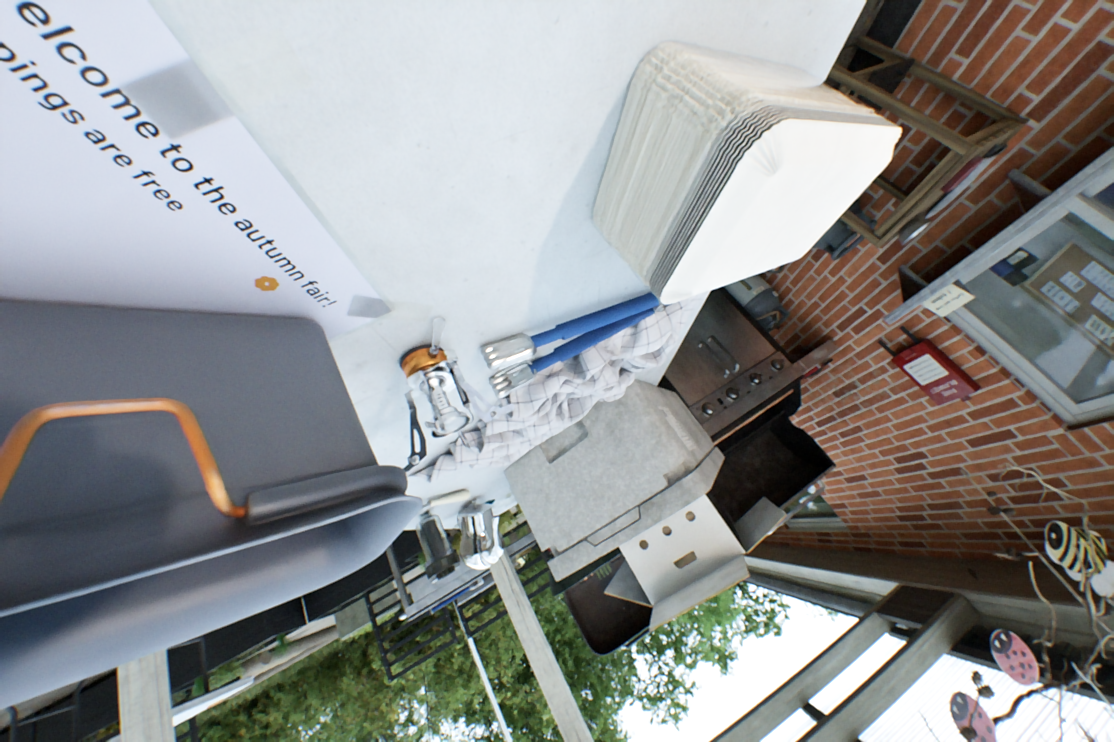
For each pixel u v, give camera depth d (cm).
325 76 13.0
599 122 21.1
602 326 43.0
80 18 8.7
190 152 12.4
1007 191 114.6
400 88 14.6
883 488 224.4
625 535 64.7
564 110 19.3
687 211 19.7
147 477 11.3
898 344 175.5
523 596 164.5
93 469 10.6
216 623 16.7
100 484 10.4
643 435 65.9
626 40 17.8
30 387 11.1
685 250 20.8
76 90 9.7
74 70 9.3
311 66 12.5
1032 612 131.9
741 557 81.5
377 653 1039.7
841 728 138.7
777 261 28.1
